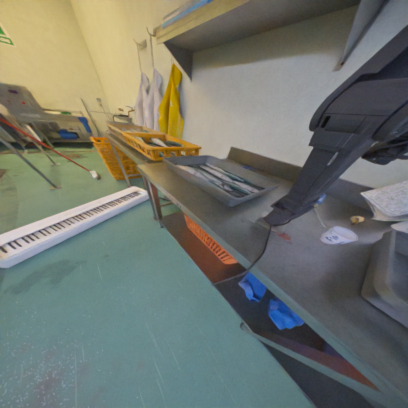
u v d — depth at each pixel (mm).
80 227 1099
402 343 209
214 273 816
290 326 642
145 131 1315
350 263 331
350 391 502
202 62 894
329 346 558
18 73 2256
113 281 855
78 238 1083
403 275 319
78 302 744
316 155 192
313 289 263
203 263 862
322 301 246
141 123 1794
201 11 554
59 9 2046
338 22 457
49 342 612
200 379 580
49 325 656
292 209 344
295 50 560
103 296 782
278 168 819
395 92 109
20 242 901
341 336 206
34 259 904
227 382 583
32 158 2247
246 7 488
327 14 466
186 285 891
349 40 425
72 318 688
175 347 649
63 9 2062
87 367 568
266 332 548
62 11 2069
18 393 500
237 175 699
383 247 321
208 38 714
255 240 355
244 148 955
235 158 1031
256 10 494
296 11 473
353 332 213
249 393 566
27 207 1296
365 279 289
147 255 1037
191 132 1317
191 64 956
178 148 789
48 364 562
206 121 1106
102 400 510
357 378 258
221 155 1156
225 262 849
